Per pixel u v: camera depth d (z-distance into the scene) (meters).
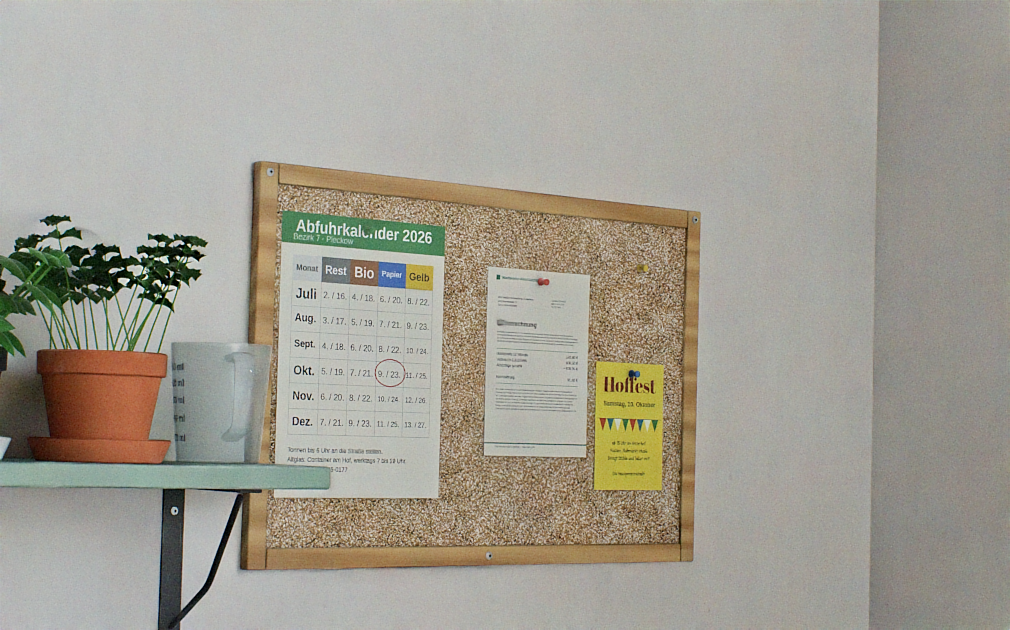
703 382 2.583
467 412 2.348
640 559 2.491
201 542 2.153
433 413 2.318
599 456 2.461
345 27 2.279
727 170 2.618
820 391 2.707
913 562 2.695
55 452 1.913
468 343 2.352
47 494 2.051
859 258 2.758
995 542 2.594
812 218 2.707
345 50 2.278
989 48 2.646
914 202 2.728
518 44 2.423
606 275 2.477
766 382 2.648
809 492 2.689
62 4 2.076
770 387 2.652
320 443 2.227
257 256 2.186
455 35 2.369
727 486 2.602
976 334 2.636
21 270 1.869
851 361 2.743
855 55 2.765
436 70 2.351
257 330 2.182
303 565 2.207
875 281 2.773
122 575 2.097
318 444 2.226
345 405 2.248
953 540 2.646
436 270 2.328
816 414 2.701
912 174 2.733
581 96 2.478
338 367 2.245
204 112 2.170
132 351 1.926
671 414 2.533
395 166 2.313
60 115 2.071
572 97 2.470
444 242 2.335
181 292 2.147
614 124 2.508
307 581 2.228
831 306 2.724
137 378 1.933
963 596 2.628
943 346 2.676
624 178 2.515
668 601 2.537
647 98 2.541
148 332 2.123
